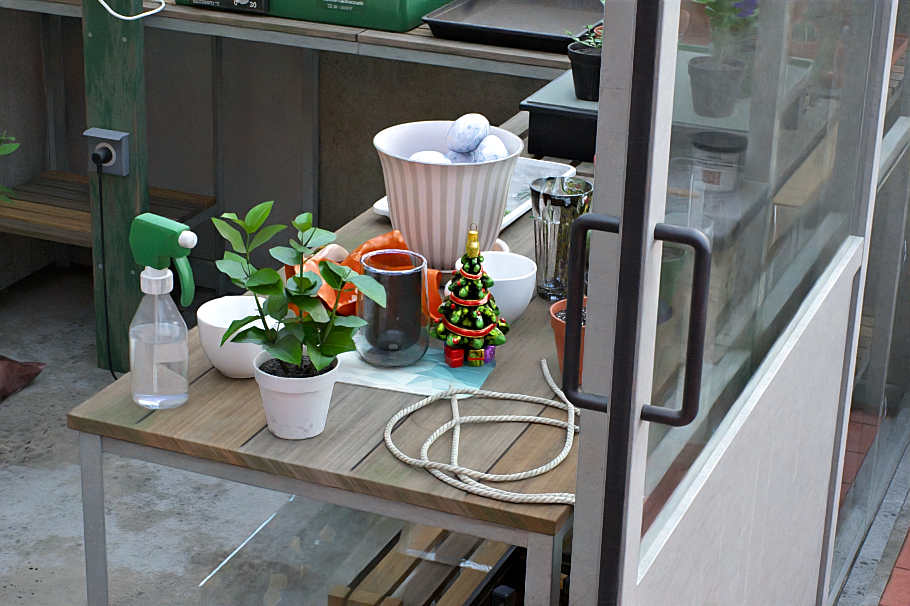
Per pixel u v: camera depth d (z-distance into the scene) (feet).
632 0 5.029
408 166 7.555
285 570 10.802
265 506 11.519
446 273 7.702
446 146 8.058
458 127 7.832
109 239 12.964
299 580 10.701
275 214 14.577
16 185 14.661
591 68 9.367
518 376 6.965
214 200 14.316
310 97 13.964
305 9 12.117
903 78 10.383
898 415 12.566
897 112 12.430
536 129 9.517
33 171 14.847
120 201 12.821
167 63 14.497
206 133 14.571
